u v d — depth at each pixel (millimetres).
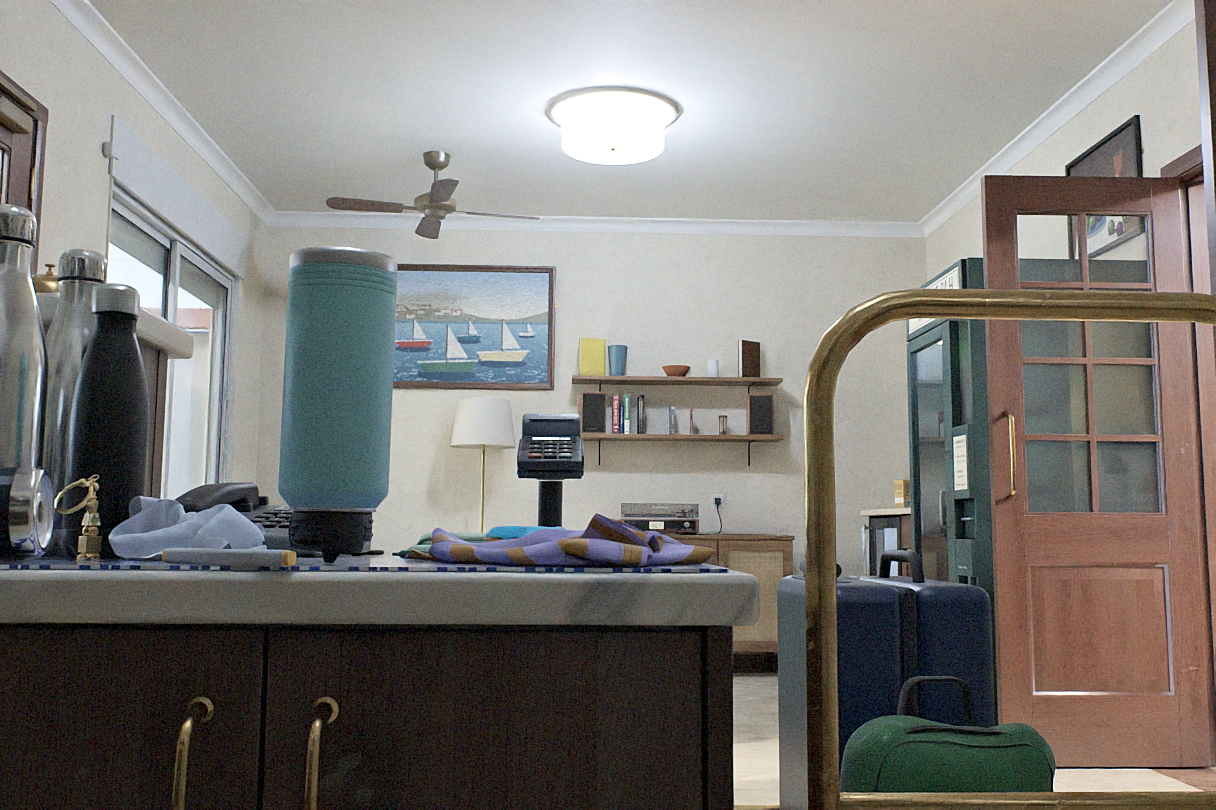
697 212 6784
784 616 1719
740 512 6783
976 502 4151
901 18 4214
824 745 969
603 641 880
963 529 4308
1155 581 3944
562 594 866
